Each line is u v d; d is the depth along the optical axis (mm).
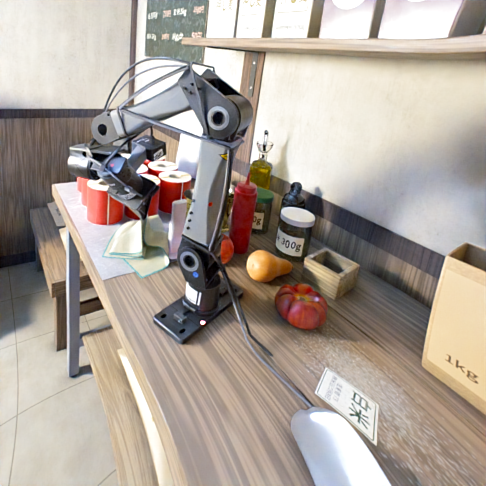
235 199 828
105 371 1185
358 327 646
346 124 863
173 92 568
